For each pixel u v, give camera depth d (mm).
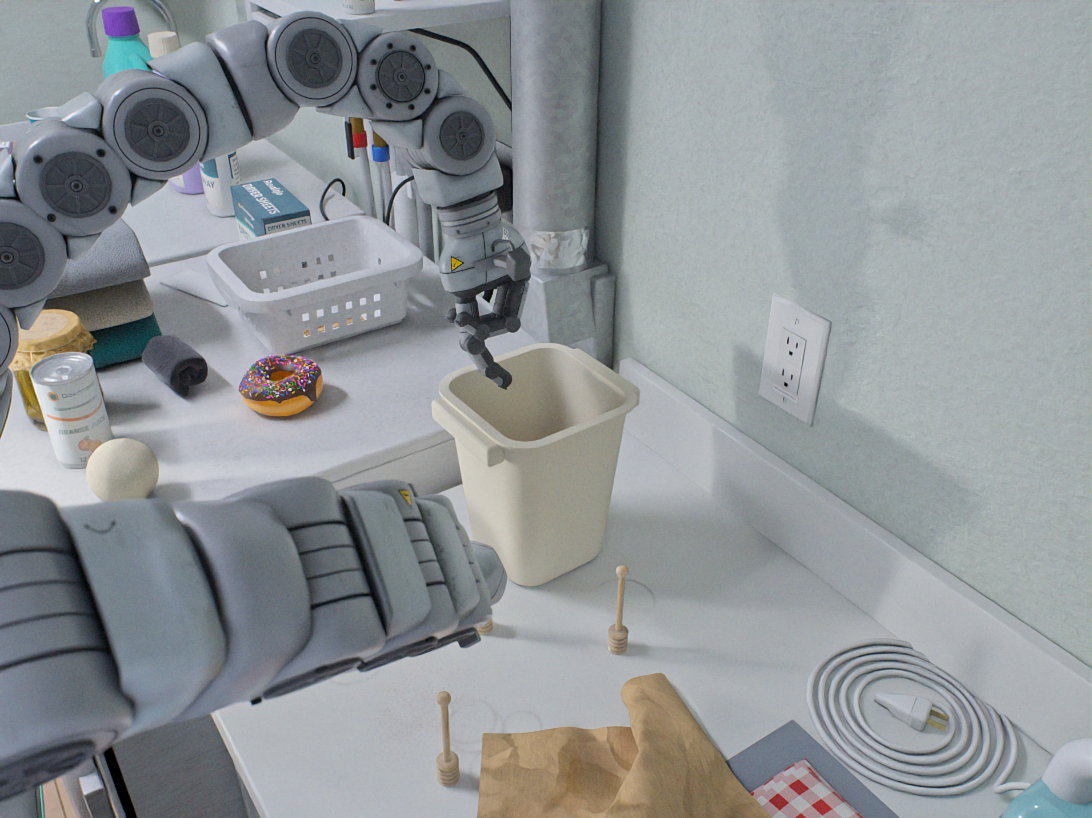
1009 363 843
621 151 1204
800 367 1048
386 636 488
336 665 453
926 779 884
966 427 900
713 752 881
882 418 982
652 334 1264
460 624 584
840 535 1053
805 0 907
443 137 892
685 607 1064
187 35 2609
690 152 1100
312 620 441
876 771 885
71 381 1105
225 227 1770
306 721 935
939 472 942
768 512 1142
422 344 1414
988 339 853
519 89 1154
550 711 946
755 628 1038
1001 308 834
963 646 955
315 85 831
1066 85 733
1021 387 840
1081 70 720
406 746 912
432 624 516
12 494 362
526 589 1086
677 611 1059
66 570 364
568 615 1053
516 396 1122
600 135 1230
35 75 2625
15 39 2563
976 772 884
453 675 983
